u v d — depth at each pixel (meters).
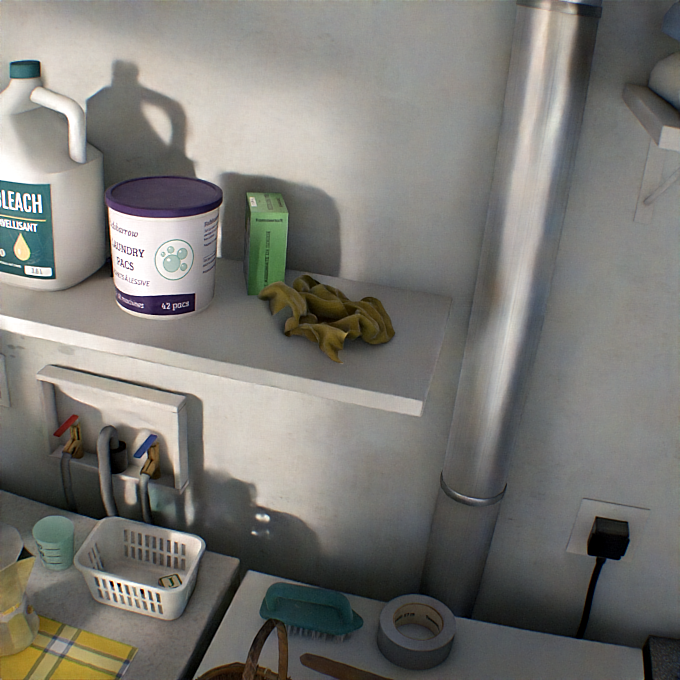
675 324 1.047
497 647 1.163
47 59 1.094
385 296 1.090
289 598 1.138
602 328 1.076
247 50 1.025
